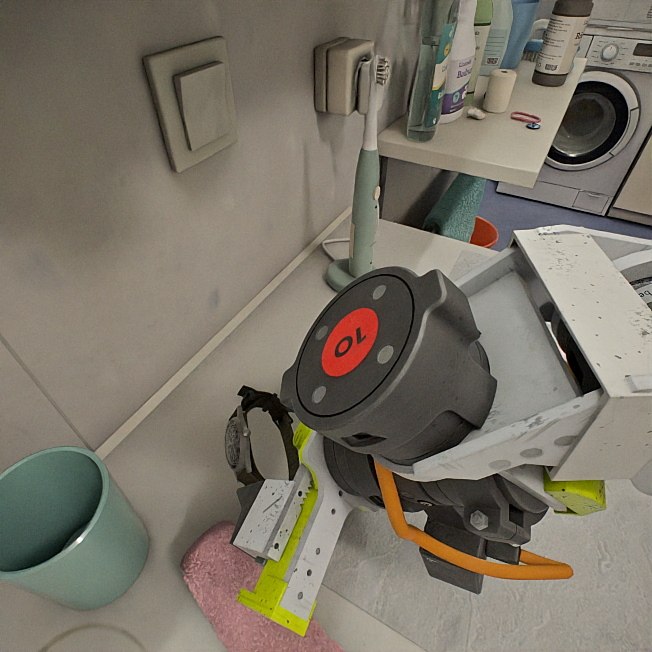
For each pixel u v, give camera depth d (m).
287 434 0.318
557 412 0.107
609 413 0.101
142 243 0.340
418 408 0.117
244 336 0.484
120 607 0.294
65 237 0.281
